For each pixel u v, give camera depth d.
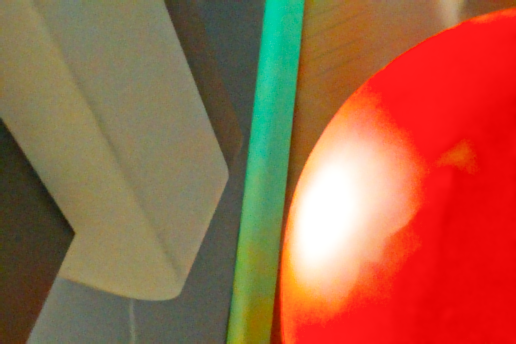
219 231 0.191
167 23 0.050
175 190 0.056
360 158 0.136
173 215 0.056
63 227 0.057
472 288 0.126
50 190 0.055
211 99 0.057
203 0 0.214
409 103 0.136
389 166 0.133
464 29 0.144
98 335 0.190
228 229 0.190
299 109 0.209
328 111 0.207
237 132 0.061
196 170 0.057
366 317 0.131
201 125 0.056
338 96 0.207
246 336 0.183
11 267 0.054
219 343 0.182
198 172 0.057
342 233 0.135
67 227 0.057
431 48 0.143
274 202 0.196
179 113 0.054
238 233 0.189
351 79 0.208
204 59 0.055
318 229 0.138
